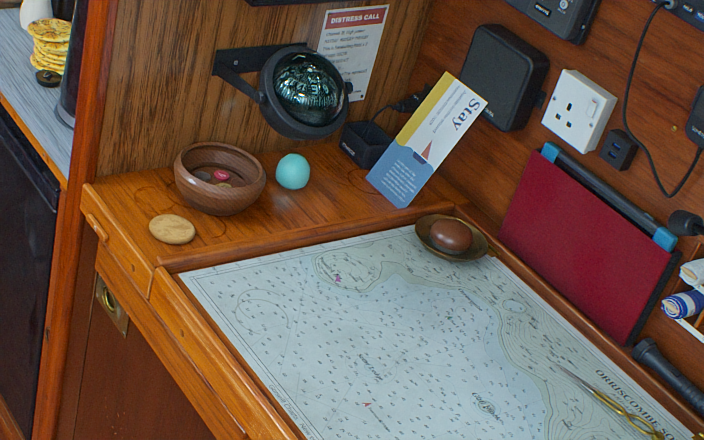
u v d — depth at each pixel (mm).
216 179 1582
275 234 1513
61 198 1698
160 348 1430
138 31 1460
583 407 1377
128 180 1583
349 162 1763
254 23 1561
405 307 1470
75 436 1773
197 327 1326
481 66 1617
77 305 1667
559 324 1514
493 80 1601
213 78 1582
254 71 1611
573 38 1494
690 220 1237
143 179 1594
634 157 1463
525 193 1599
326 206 1639
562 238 1555
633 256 1456
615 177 1495
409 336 1420
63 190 1686
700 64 1356
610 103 1465
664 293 1461
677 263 1435
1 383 2101
